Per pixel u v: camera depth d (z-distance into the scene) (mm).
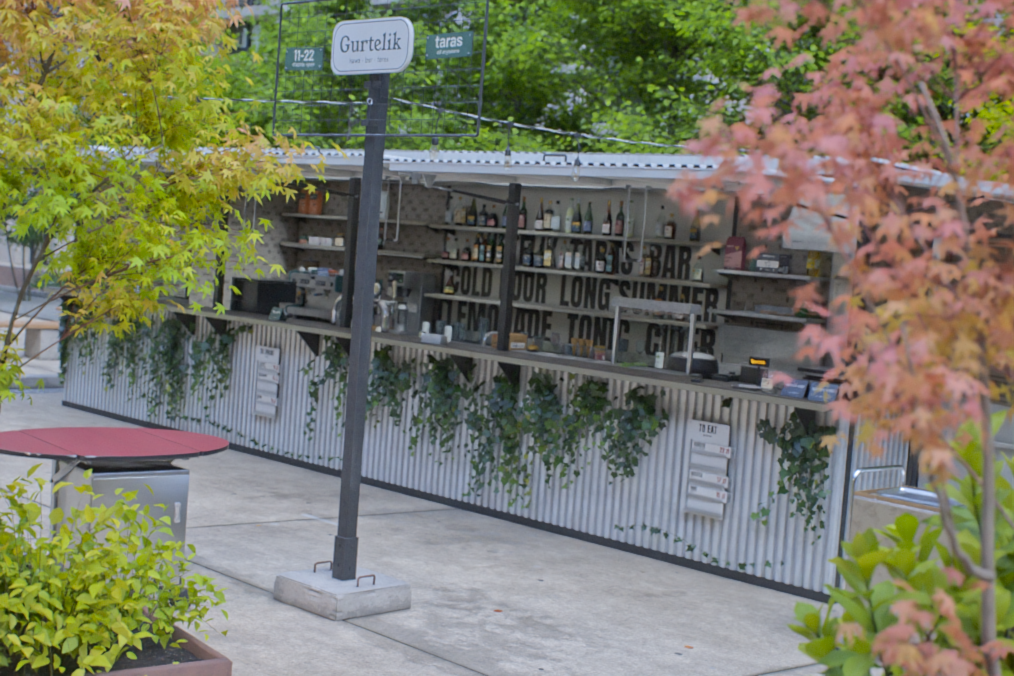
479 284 13313
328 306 14263
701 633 7001
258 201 14778
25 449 6280
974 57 2099
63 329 13272
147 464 6614
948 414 1681
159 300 12429
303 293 14207
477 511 9680
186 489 6550
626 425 8704
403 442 10213
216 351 11652
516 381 9380
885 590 2558
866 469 6817
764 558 8130
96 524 4525
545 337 12738
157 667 4347
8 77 3775
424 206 13837
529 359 9046
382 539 8609
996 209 8776
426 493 10027
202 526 8583
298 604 6889
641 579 8075
